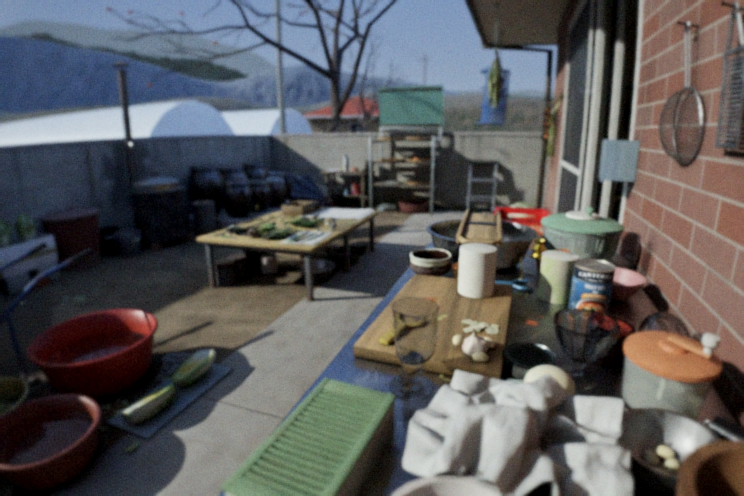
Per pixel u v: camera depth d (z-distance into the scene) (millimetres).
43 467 1188
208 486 1350
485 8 3558
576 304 891
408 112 6317
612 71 2311
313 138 7050
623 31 2058
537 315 899
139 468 1408
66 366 1616
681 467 306
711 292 694
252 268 3552
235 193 5047
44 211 3669
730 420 525
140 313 2169
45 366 1612
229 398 1850
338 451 435
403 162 6066
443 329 786
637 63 1252
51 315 2675
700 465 310
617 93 2152
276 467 411
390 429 530
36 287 3144
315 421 483
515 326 848
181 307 2856
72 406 1540
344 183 7081
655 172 1056
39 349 1823
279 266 3769
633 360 554
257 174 6267
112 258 4030
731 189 644
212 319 2683
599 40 2111
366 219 3808
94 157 4143
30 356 1665
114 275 3519
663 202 984
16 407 1429
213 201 4977
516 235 1330
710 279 703
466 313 856
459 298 935
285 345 2335
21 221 3186
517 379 654
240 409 1775
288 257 4037
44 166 3623
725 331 628
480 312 861
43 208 3657
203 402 1815
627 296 937
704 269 732
